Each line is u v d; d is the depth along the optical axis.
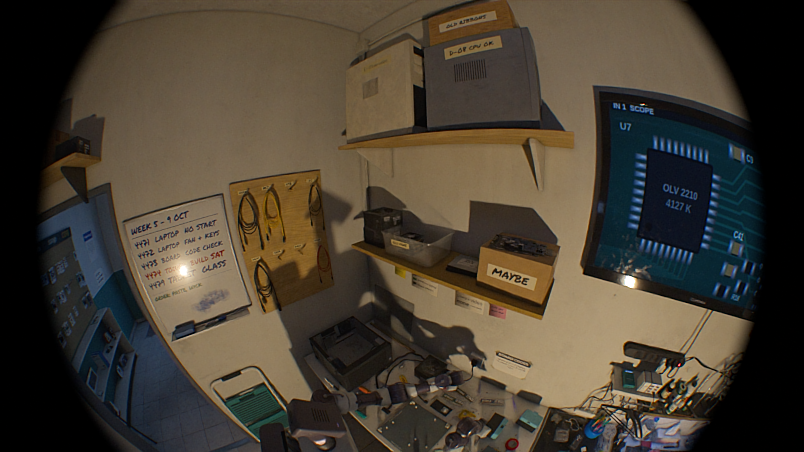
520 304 0.608
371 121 0.906
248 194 0.896
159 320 0.559
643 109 0.316
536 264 0.568
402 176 1.162
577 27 0.377
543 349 0.789
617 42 0.296
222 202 0.803
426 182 1.064
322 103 1.085
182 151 0.607
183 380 1.210
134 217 0.464
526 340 0.850
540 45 0.511
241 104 0.763
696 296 0.227
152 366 1.118
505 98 0.506
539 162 0.568
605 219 0.516
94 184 0.250
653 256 0.386
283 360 1.165
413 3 0.772
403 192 1.185
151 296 0.537
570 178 0.610
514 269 0.626
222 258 0.840
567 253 0.671
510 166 0.762
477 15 0.447
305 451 0.386
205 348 0.767
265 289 1.010
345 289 1.481
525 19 0.495
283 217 1.060
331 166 1.233
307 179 1.121
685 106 0.179
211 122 0.679
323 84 1.052
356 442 1.157
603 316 0.576
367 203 1.396
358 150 1.008
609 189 0.486
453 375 0.878
